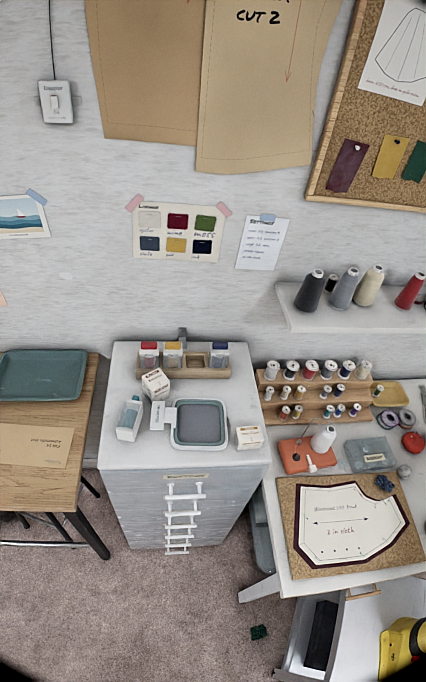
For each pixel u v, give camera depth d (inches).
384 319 33.36
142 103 23.08
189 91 22.76
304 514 35.80
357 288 33.87
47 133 23.92
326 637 42.06
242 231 31.46
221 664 45.80
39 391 37.10
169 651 46.57
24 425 34.21
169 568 55.26
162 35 20.13
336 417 44.72
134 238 31.05
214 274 34.80
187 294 36.44
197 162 26.41
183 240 31.55
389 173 27.59
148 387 32.62
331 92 23.38
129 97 22.72
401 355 47.83
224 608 51.66
